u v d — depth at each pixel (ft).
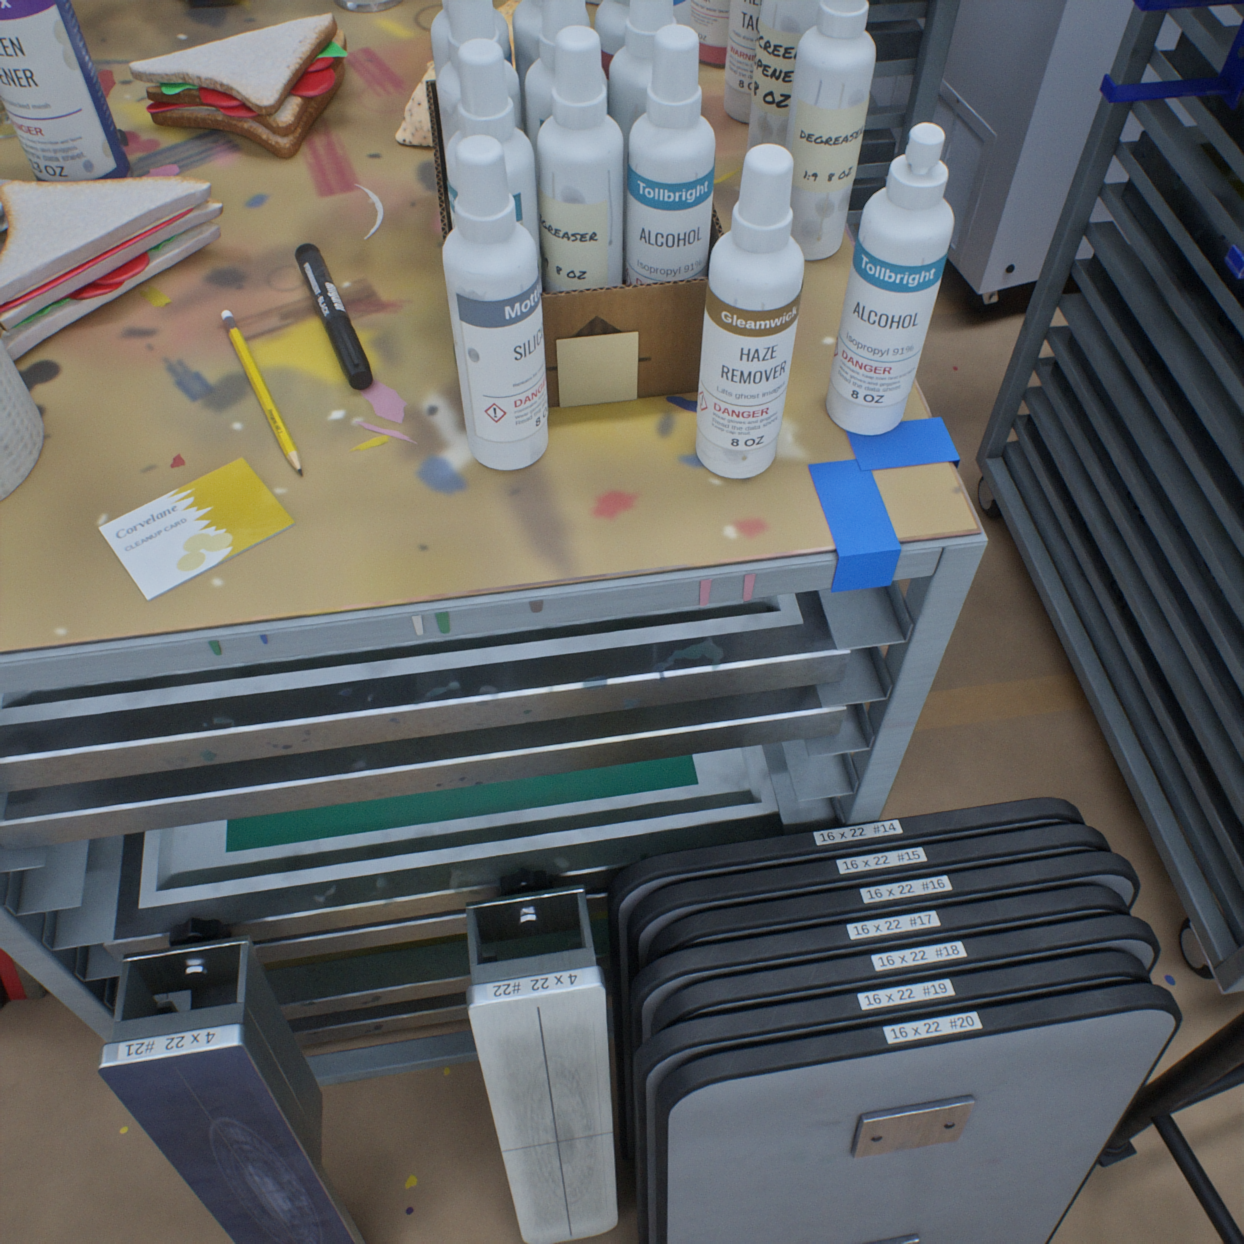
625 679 2.508
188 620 2.058
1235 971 4.264
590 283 2.281
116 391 2.395
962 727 5.393
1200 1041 4.565
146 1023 2.808
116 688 2.614
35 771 2.418
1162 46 5.797
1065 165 6.182
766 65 2.631
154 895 3.133
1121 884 3.088
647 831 3.261
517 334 2.015
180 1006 3.524
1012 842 3.069
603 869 3.200
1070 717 5.432
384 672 2.505
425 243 2.696
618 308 2.205
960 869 3.065
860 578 2.223
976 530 2.205
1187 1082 3.473
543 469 2.282
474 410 2.161
